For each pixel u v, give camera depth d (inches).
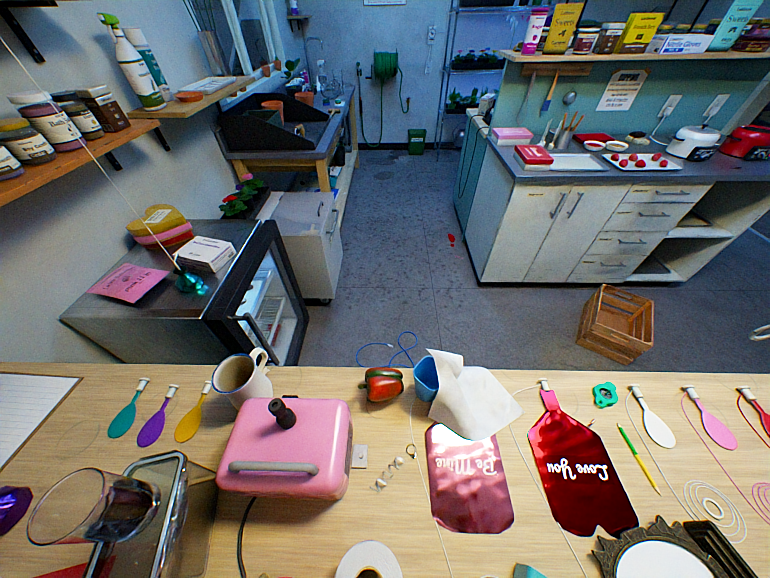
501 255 70.40
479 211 78.55
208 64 60.38
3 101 28.47
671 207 59.33
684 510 18.35
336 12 118.92
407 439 21.59
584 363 63.69
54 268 32.88
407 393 24.15
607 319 71.79
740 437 21.35
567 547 17.19
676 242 78.68
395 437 21.70
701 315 72.88
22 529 18.17
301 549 17.29
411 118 148.14
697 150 56.19
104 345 37.52
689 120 67.56
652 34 53.69
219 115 61.62
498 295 78.93
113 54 39.70
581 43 54.71
